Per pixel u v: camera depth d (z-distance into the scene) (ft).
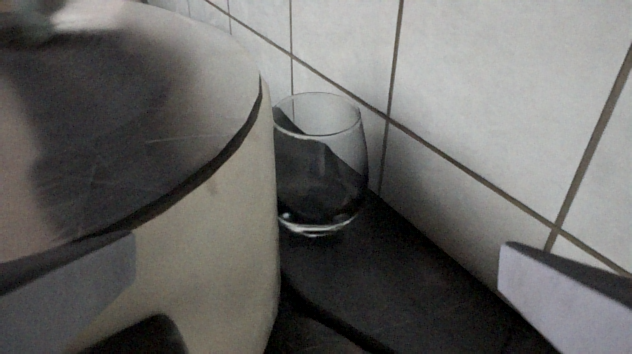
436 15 0.963
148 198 0.481
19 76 0.557
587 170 0.792
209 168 0.550
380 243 1.216
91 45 0.643
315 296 1.077
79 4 0.817
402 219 1.291
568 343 0.319
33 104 0.523
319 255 1.180
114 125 0.515
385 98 1.194
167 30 0.738
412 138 1.155
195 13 2.207
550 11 0.758
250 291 0.712
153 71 0.614
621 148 0.732
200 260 0.559
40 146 0.475
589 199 0.806
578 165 0.803
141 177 0.491
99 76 0.583
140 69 0.612
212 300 0.612
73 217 0.444
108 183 0.474
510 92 0.872
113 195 0.469
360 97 1.287
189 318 0.582
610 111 0.728
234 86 0.658
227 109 0.611
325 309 1.025
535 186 0.892
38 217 0.435
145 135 0.522
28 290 0.273
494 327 1.013
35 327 0.281
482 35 0.883
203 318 0.607
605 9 0.687
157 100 0.563
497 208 0.992
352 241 1.221
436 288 1.098
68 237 0.434
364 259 1.170
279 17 1.529
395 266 1.152
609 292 0.291
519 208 0.942
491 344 0.980
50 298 0.296
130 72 0.602
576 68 0.752
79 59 0.606
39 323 0.285
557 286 0.335
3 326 0.251
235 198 0.589
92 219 0.449
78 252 0.350
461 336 0.995
